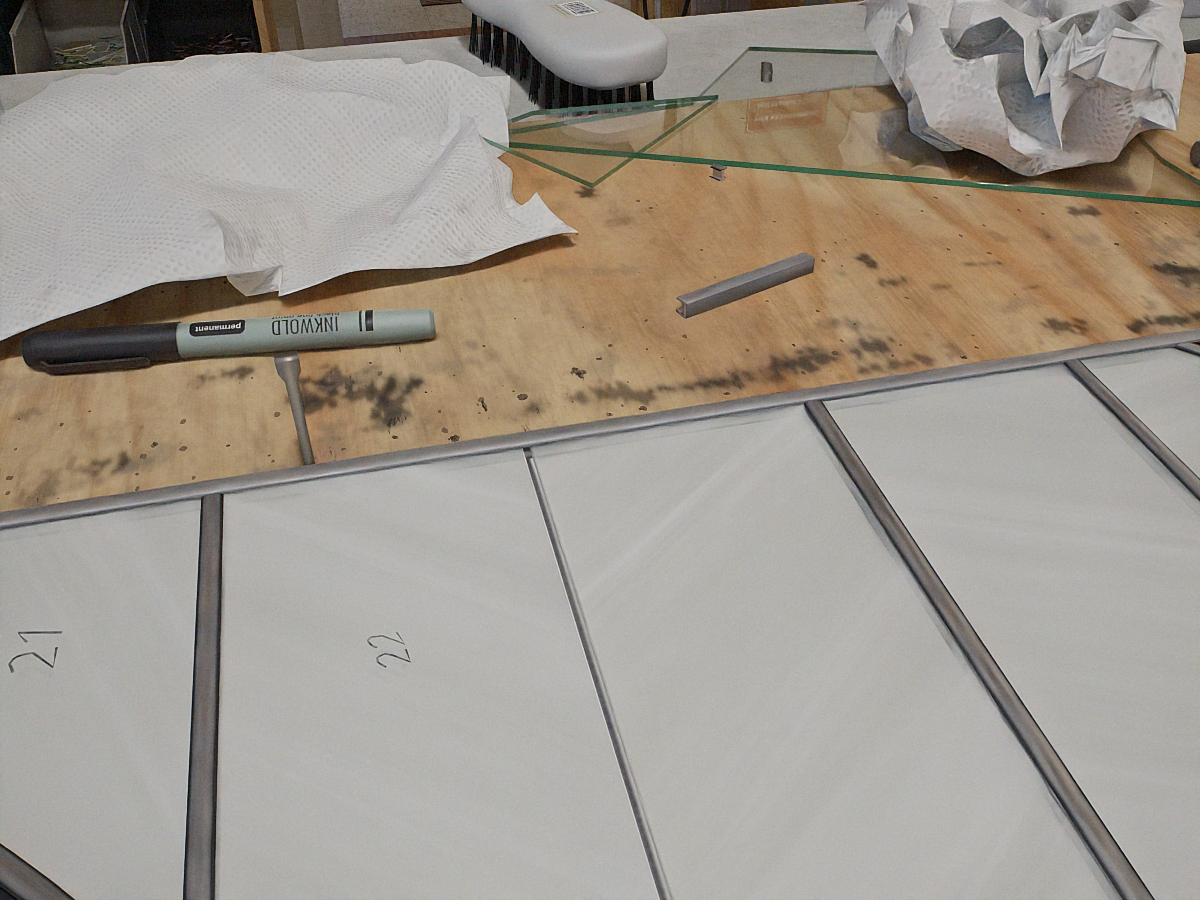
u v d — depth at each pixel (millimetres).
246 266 423
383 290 428
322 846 242
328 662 281
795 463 341
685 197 487
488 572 305
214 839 241
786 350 395
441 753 260
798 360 391
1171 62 447
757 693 273
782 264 429
